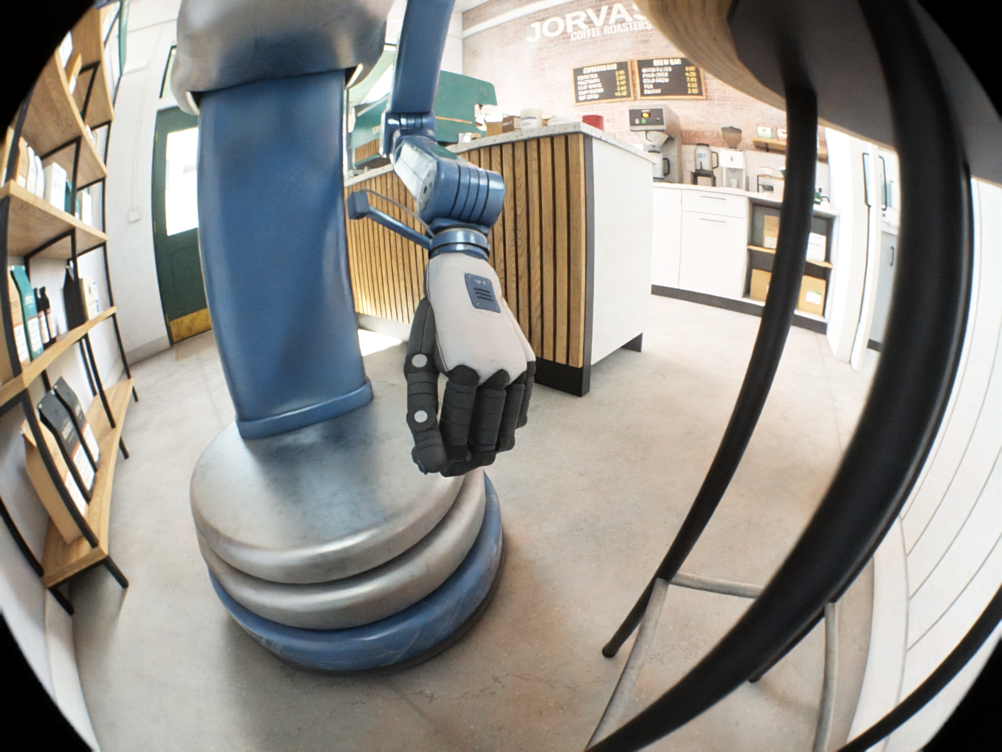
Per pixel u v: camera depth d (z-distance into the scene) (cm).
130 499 68.8
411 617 43.3
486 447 32.7
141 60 88.9
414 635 42.2
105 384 130.7
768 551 60.4
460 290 33.4
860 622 34.7
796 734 21.4
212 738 21.0
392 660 41.7
